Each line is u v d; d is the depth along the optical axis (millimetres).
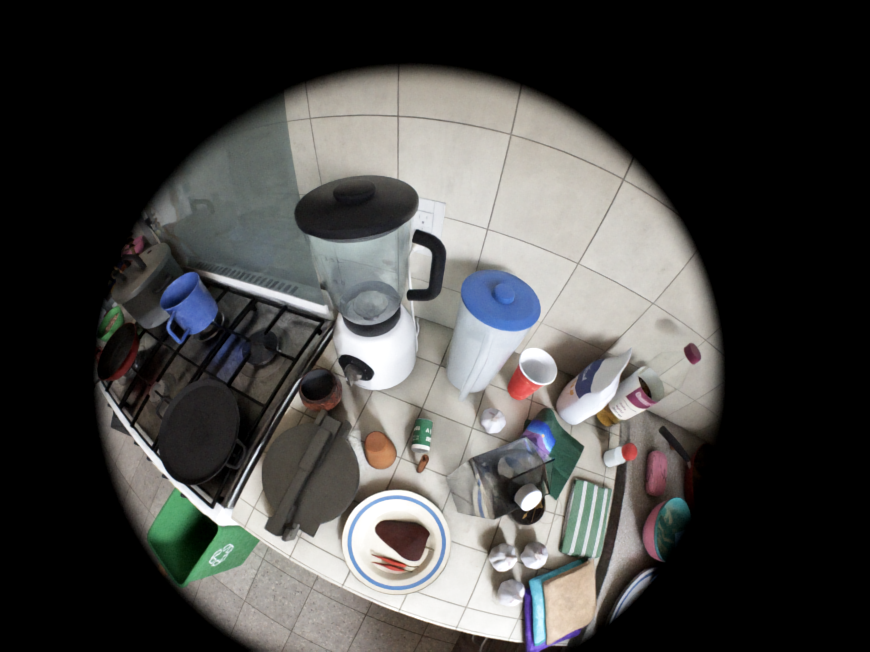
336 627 942
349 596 1028
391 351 453
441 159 309
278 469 441
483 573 395
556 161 246
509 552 379
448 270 492
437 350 605
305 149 348
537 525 433
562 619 316
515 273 433
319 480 436
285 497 395
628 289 343
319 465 443
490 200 339
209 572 756
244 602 946
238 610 916
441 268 305
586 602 326
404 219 248
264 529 416
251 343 581
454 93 215
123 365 488
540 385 462
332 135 315
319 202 257
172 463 420
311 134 319
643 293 332
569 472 476
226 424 469
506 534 427
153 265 487
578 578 354
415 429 492
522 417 535
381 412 534
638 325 385
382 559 398
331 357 590
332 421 478
